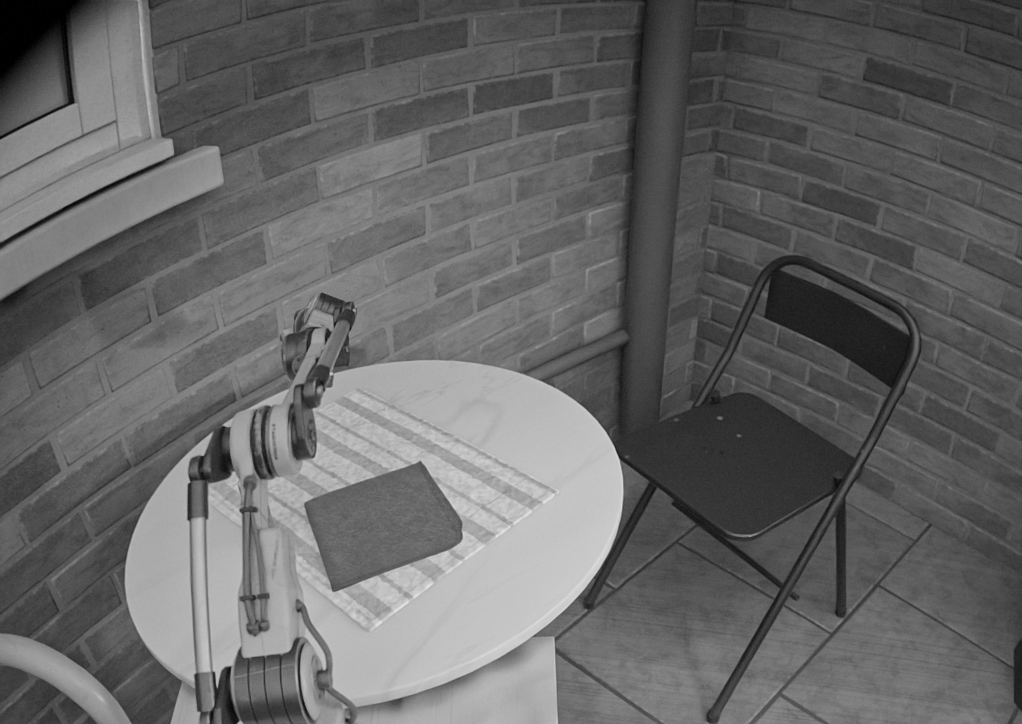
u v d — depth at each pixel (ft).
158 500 3.286
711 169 6.111
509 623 2.951
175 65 2.357
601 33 4.232
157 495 3.308
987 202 4.939
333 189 3.637
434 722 2.812
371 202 3.910
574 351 6.101
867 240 5.792
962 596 6.704
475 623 2.939
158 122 2.552
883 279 5.948
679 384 7.815
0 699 3.503
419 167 4.002
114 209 2.532
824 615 6.413
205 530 1.862
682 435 5.206
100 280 2.831
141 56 2.280
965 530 7.038
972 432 6.358
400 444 3.549
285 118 3.080
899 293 5.952
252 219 3.354
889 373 4.777
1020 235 4.966
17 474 3.005
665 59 4.451
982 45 4.045
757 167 5.893
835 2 4.397
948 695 6.033
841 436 7.273
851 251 5.954
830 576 6.689
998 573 6.939
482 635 2.908
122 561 3.901
